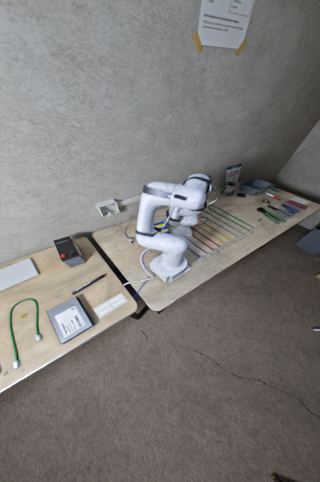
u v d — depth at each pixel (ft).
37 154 1.620
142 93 1.695
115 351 3.445
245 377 3.210
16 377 1.508
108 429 2.692
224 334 3.734
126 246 2.680
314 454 2.575
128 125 1.862
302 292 4.527
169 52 1.555
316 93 3.278
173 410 2.866
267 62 2.180
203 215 3.334
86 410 2.835
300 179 5.265
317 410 2.919
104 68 1.405
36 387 3.021
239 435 2.689
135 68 1.513
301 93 3.034
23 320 1.849
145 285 2.198
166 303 2.035
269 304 4.260
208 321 3.921
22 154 1.558
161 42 1.471
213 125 2.514
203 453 2.550
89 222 2.697
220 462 2.495
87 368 3.235
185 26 1.474
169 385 3.095
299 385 3.150
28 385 3.037
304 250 5.597
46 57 1.201
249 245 2.778
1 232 2.036
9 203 1.828
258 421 2.805
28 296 2.045
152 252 2.606
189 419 2.797
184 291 2.154
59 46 1.194
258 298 4.366
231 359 3.408
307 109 3.549
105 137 1.831
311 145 4.600
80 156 1.845
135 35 1.353
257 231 3.037
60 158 1.754
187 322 3.891
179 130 2.264
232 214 3.388
